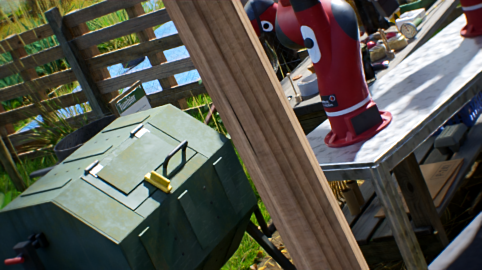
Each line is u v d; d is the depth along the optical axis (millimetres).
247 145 934
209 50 906
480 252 3304
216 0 899
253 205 3267
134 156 3025
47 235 2861
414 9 4092
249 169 962
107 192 2881
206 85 941
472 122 4332
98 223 2777
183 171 3045
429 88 3083
